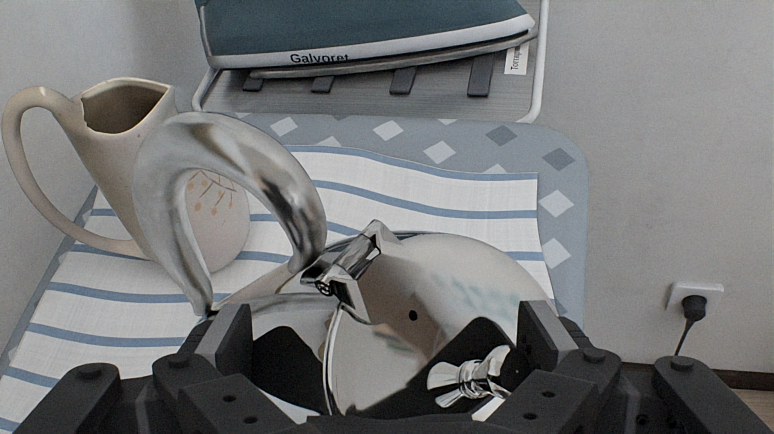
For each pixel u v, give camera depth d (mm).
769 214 848
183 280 245
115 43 621
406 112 539
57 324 425
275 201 167
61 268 456
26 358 410
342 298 167
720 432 110
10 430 378
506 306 194
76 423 114
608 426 139
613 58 715
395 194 457
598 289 1063
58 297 439
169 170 187
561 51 723
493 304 192
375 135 498
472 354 182
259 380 179
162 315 419
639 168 836
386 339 171
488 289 193
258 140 168
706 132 765
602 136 808
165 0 696
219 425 106
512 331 192
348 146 494
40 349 414
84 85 583
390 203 452
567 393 117
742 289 987
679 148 795
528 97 532
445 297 184
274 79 592
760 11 624
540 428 106
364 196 460
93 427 120
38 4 510
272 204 168
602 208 911
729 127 751
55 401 121
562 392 118
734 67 685
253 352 185
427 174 463
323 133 507
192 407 115
